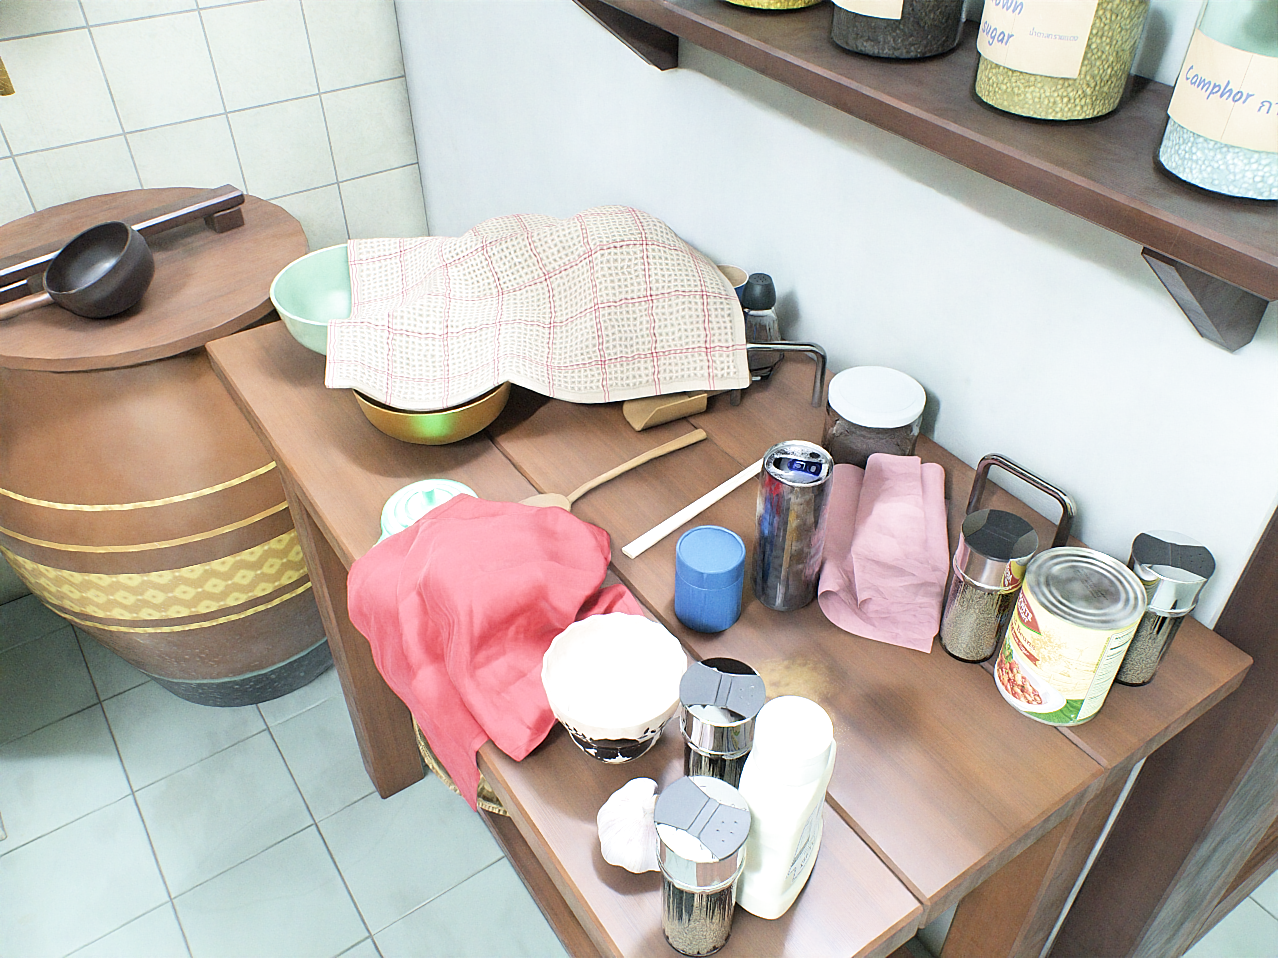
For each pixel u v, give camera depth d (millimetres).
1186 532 813
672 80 1148
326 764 1608
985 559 711
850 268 1020
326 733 1652
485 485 939
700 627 803
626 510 913
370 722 1446
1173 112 568
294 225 1438
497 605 743
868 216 973
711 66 1083
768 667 779
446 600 748
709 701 613
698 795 565
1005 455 940
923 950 1390
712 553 782
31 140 1505
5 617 1841
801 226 1057
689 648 795
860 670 777
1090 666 698
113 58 1508
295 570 1438
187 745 1636
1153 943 1095
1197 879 1027
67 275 1262
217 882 1463
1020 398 901
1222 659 787
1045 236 820
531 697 746
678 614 813
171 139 1609
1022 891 972
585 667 730
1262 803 1000
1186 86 554
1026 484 932
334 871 1475
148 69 1541
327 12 1639
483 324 1011
